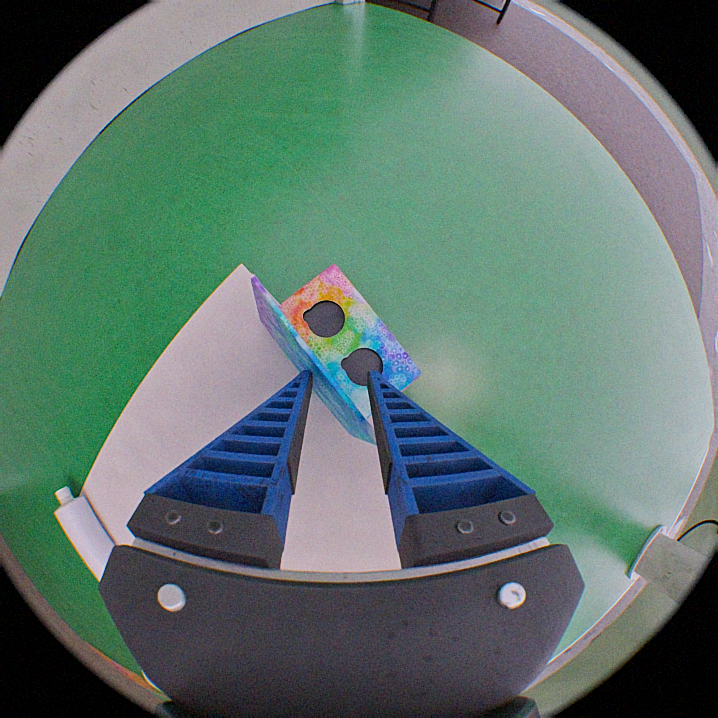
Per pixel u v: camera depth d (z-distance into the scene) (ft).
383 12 0.689
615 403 0.685
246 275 0.653
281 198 0.659
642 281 0.699
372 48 0.678
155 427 0.640
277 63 0.665
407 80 0.678
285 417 0.341
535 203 0.682
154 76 0.600
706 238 3.942
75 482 0.622
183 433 0.643
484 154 0.680
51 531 0.602
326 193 0.663
